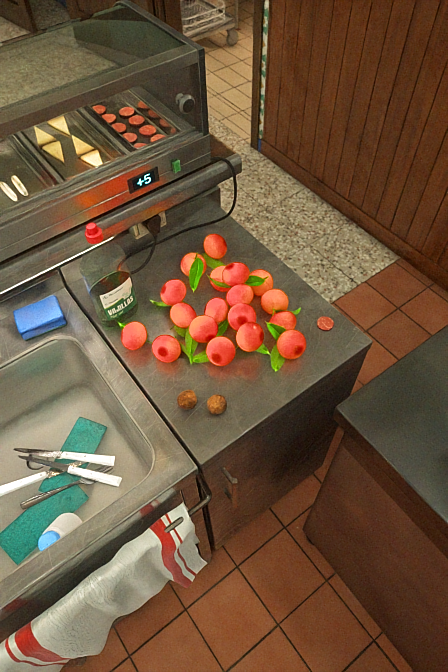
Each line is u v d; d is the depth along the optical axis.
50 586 0.846
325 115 2.255
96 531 0.808
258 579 1.539
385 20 1.773
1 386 1.044
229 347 0.948
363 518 1.062
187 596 1.517
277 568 1.556
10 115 0.741
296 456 1.291
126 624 1.477
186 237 1.201
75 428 1.108
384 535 1.014
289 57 2.254
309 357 0.993
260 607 1.495
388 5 1.735
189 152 0.984
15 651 0.775
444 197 1.955
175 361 0.995
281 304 1.017
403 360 0.924
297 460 1.330
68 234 0.935
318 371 0.974
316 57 2.123
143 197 0.992
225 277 1.018
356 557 1.232
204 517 1.248
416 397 0.879
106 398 1.090
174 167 0.975
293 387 0.955
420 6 1.644
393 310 2.137
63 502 1.015
